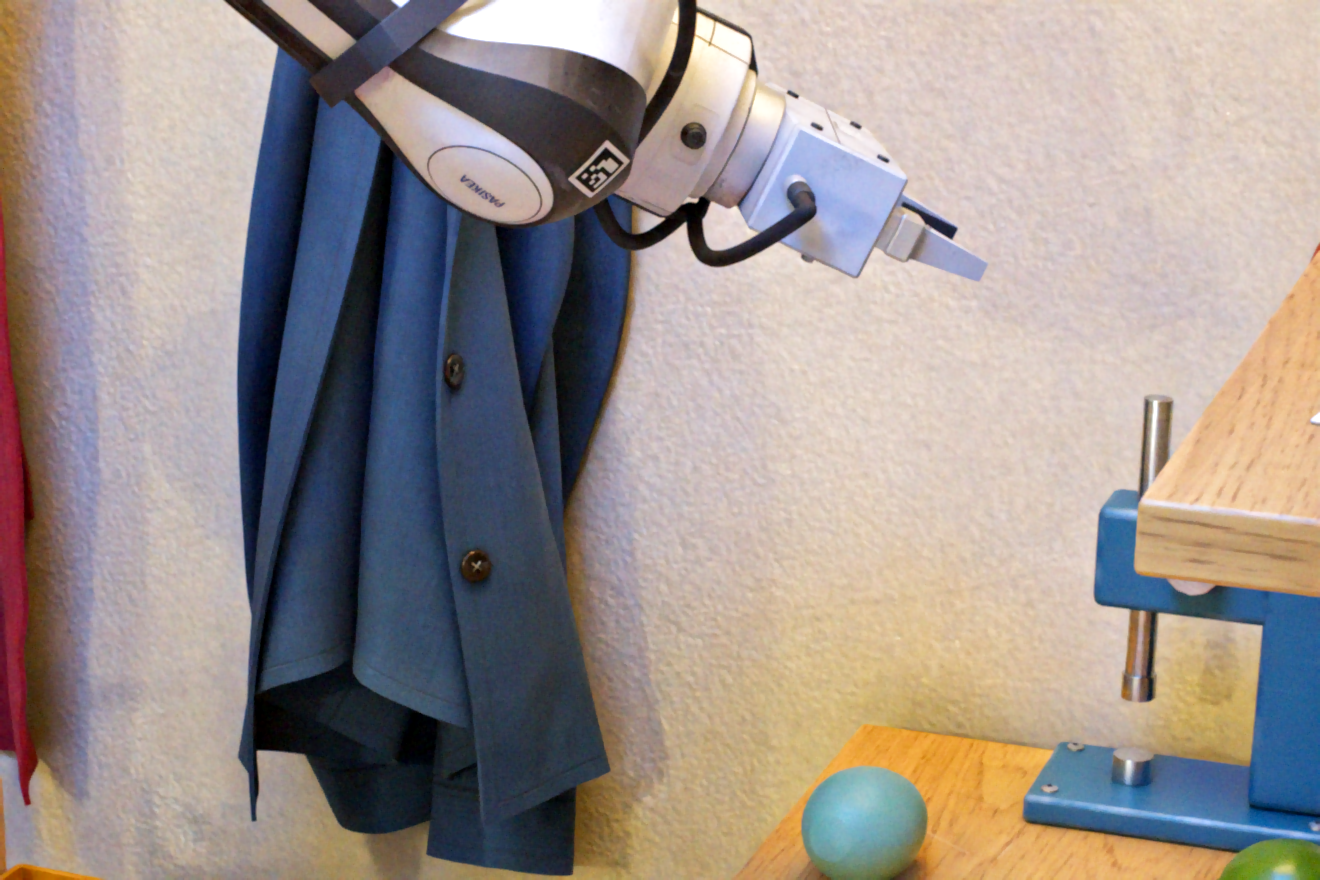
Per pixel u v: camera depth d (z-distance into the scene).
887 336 1.713
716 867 1.833
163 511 1.905
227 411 1.871
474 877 1.893
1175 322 1.655
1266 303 1.635
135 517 1.913
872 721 1.775
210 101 1.823
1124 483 1.687
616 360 1.774
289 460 1.665
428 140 1.187
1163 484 0.752
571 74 1.172
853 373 1.726
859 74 1.681
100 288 1.881
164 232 1.855
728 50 1.319
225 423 1.873
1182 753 1.714
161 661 1.933
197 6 1.810
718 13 1.700
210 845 1.955
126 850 1.979
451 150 1.184
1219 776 1.615
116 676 1.947
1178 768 1.626
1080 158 1.650
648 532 1.794
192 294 1.859
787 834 1.570
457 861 1.803
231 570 1.898
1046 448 1.698
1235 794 1.590
